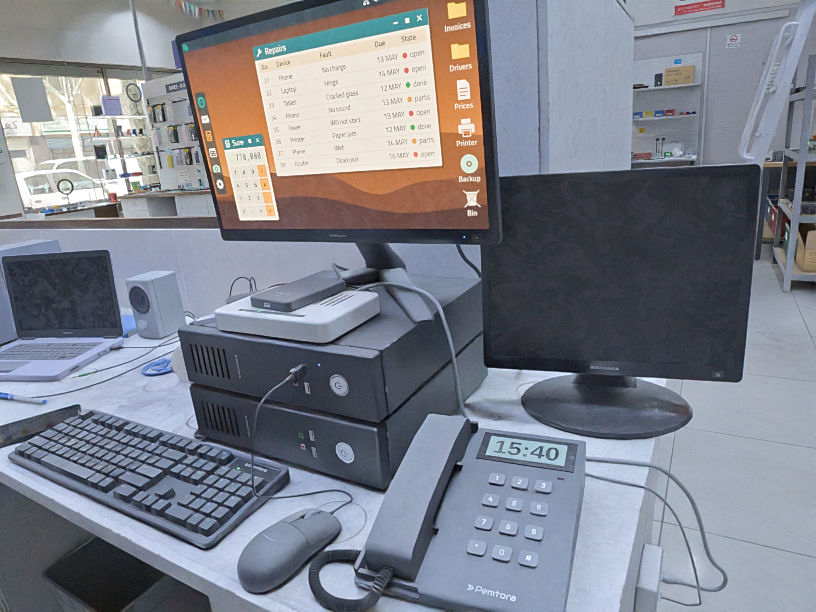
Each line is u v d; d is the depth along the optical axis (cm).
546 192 69.6
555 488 52.5
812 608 122.1
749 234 62.8
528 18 81.4
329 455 64.4
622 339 70.8
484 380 89.2
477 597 43.8
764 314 311.9
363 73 66.0
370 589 45.8
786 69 276.3
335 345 61.0
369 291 76.3
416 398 67.2
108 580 124.2
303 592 48.8
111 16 768.7
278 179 78.7
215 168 84.0
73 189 736.7
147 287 120.0
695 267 65.6
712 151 594.5
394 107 65.7
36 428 82.8
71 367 107.2
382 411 59.6
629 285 68.8
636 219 66.6
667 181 64.4
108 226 153.7
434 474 52.9
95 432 77.5
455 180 65.5
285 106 73.4
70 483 67.1
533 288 73.2
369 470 61.7
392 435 62.5
